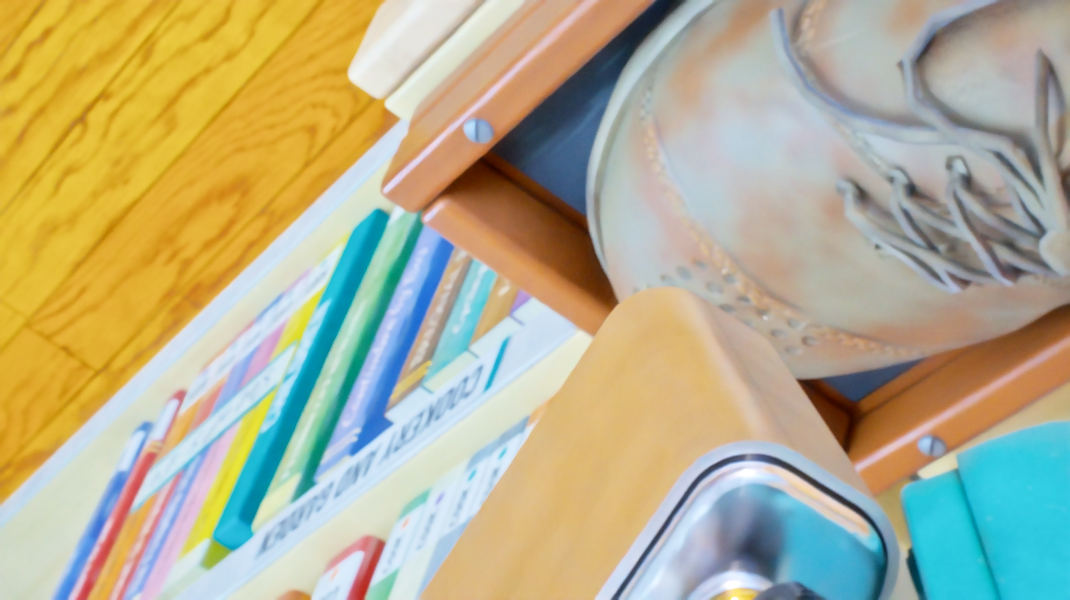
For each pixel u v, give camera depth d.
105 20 1.835
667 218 0.536
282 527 0.908
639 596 0.123
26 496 1.448
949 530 0.122
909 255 0.495
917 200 0.481
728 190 0.518
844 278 0.522
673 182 0.530
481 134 0.562
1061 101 0.428
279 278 1.224
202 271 2.024
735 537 0.122
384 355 0.989
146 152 1.934
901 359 0.555
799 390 0.144
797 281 0.529
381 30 0.604
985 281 0.487
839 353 0.550
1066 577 0.114
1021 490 0.122
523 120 0.583
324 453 1.008
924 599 0.125
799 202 0.508
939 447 0.597
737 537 0.122
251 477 1.062
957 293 0.513
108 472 1.399
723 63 0.510
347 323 1.075
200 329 1.279
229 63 1.831
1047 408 0.626
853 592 0.123
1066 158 0.428
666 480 0.125
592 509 0.134
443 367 0.907
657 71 0.536
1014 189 0.445
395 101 0.613
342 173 1.885
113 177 1.968
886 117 0.475
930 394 0.601
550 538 0.138
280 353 1.154
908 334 0.537
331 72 1.807
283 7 1.771
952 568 0.119
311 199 1.918
